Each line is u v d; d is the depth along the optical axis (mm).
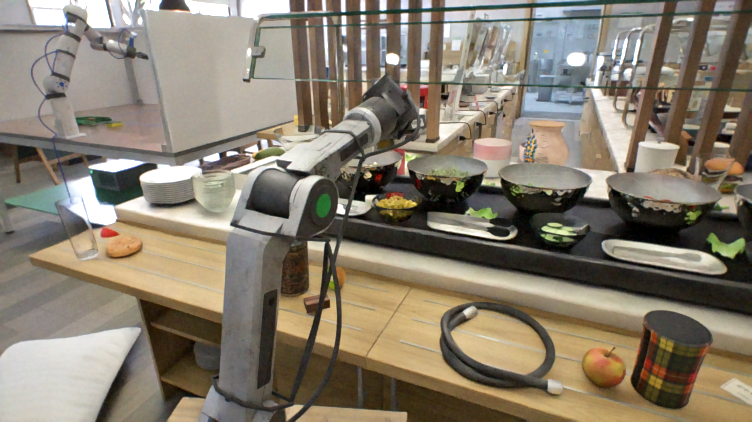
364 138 546
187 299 918
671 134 1508
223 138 2341
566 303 821
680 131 1494
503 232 935
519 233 994
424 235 966
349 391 1165
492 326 819
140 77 3749
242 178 1427
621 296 824
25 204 2952
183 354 1653
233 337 438
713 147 1603
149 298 959
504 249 898
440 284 923
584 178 1094
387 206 1042
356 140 525
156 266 1057
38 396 1418
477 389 672
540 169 1189
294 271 898
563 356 738
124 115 3180
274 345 454
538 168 1190
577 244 937
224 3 8619
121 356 1699
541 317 845
